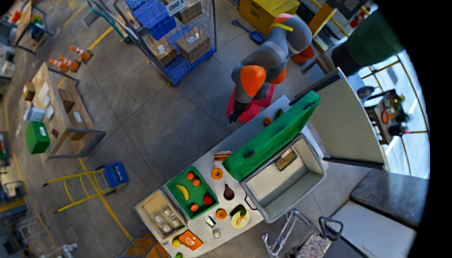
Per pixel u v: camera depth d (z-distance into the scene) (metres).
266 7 1.425
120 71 2.316
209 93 2.123
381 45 0.594
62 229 2.772
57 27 2.598
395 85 1.920
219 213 1.291
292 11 1.413
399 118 0.899
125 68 2.299
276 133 0.612
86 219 2.594
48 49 2.654
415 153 1.853
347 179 1.843
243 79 0.644
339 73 0.531
